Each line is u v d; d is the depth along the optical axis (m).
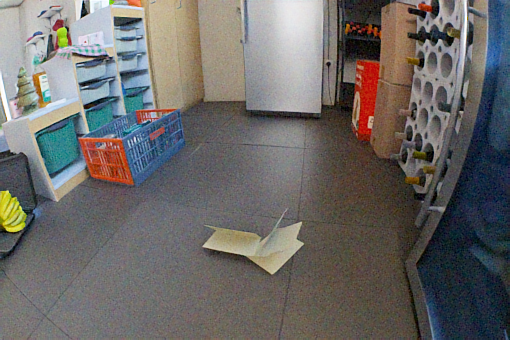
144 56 1.420
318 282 0.536
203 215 0.799
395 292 0.468
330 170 1.041
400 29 0.791
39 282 0.479
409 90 0.918
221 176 1.033
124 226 0.744
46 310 0.404
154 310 0.471
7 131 0.770
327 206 0.811
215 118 1.867
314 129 1.546
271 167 1.088
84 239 0.673
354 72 1.975
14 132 0.746
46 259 0.566
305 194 0.885
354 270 0.554
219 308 0.486
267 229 0.726
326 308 0.467
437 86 0.654
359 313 0.440
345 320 0.430
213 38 2.140
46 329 0.354
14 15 2.252
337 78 2.024
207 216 0.794
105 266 0.580
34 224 0.717
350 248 0.626
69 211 0.811
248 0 1.385
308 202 0.839
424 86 0.766
